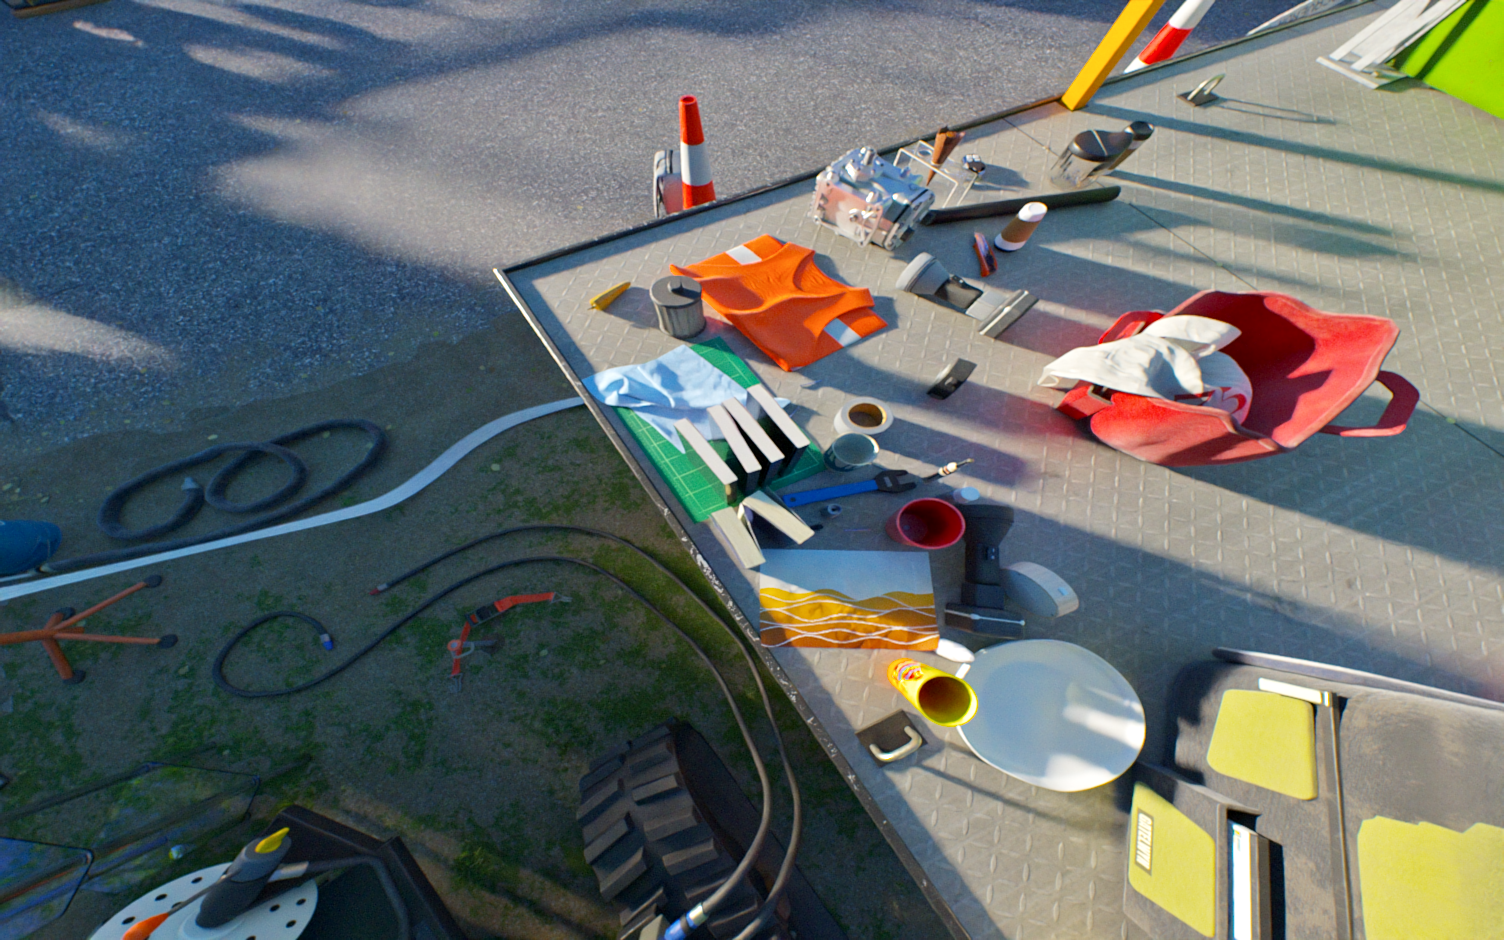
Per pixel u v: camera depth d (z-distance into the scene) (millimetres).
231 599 1637
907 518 737
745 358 863
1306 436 616
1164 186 1023
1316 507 746
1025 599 656
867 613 691
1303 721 480
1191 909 484
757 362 860
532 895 1320
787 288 912
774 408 587
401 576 1641
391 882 897
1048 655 658
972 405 822
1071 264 941
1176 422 627
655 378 834
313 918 901
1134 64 2005
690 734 1397
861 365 855
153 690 1529
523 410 1887
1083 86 1076
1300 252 948
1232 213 990
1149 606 691
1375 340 645
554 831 1376
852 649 673
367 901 910
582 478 1797
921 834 590
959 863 579
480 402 1926
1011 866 577
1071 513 746
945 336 878
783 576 712
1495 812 378
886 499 758
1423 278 919
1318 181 1024
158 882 1339
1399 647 667
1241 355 802
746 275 924
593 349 874
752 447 605
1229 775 525
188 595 1643
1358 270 928
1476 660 660
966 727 621
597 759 1267
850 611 692
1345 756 448
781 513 571
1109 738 617
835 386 839
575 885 1328
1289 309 710
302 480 1777
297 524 1515
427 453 1843
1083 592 700
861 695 650
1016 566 652
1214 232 970
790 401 817
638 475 765
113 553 1656
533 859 1351
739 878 829
